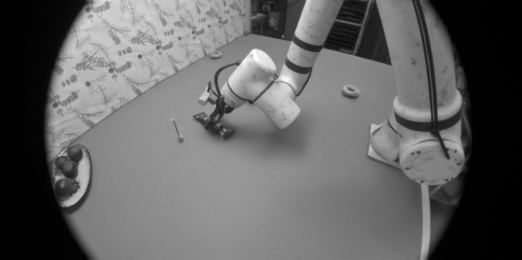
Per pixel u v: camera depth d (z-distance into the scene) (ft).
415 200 1.788
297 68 2.002
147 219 1.629
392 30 1.041
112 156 2.127
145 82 3.068
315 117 2.725
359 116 2.767
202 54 4.091
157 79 3.271
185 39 3.511
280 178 1.989
